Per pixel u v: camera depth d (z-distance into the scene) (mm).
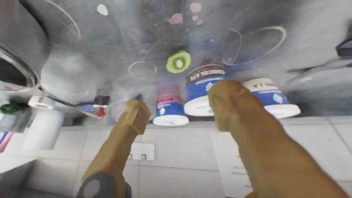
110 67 238
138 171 457
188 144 445
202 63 220
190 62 218
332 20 143
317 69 224
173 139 470
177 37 170
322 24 147
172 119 308
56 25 158
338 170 308
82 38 176
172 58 198
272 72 239
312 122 365
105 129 591
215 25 152
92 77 275
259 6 131
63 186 524
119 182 62
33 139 465
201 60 212
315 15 138
